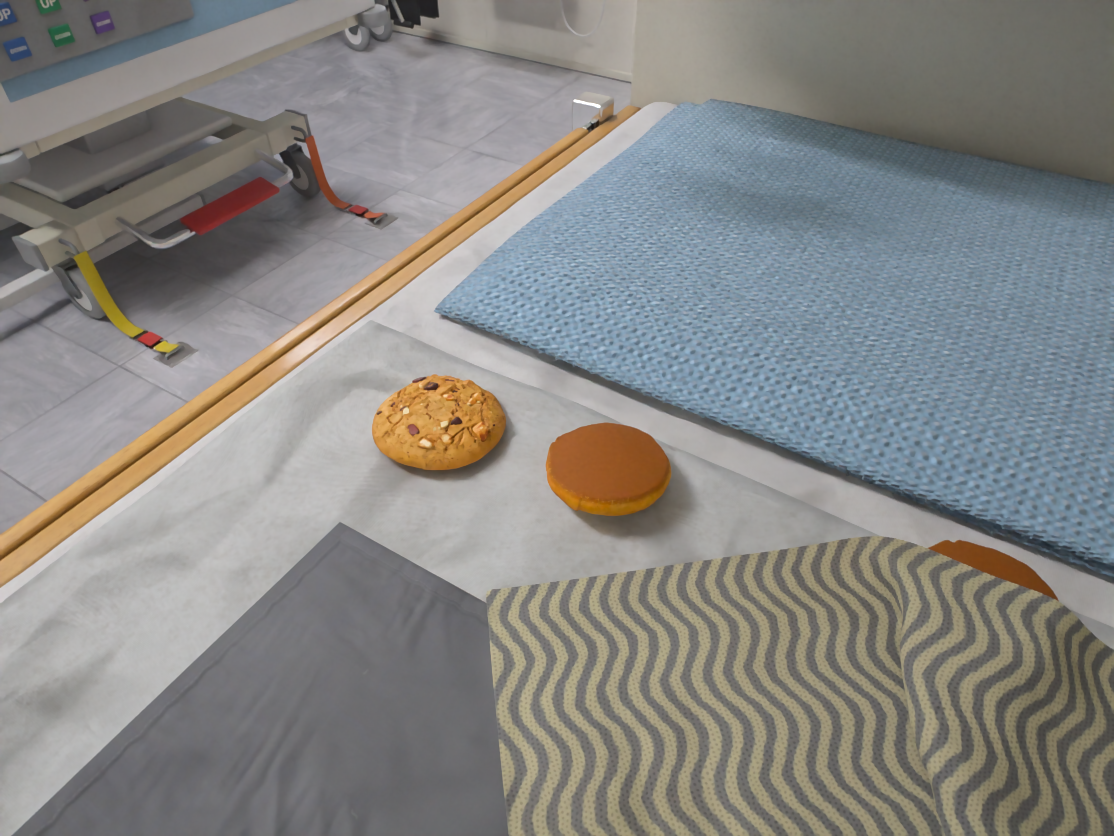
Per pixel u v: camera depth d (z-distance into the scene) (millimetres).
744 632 429
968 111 829
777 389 549
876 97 869
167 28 1421
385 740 388
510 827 357
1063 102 779
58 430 1500
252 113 2586
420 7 2883
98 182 1773
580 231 700
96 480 558
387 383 584
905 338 589
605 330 601
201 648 426
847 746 383
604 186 760
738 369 564
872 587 444
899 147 818
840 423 525
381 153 2362
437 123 2517
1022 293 630
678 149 819
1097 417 524
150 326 1739
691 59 955
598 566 463
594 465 486
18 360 1656
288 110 2077
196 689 408
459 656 420
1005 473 490
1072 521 465
